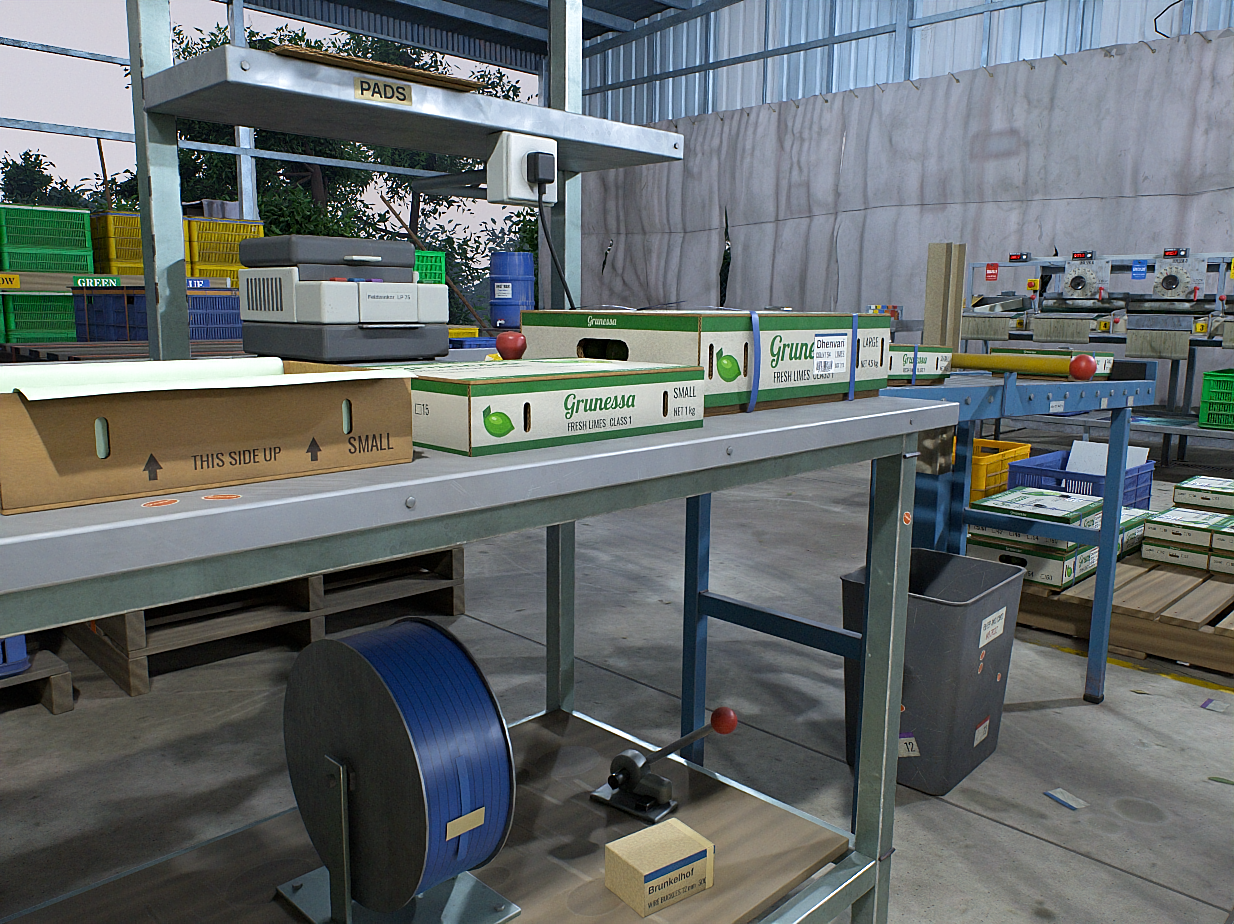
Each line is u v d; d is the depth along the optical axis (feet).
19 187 74.042
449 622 9.787
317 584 8.873
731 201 31.828
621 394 2.918
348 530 2.104
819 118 29.195
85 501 1.902
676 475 3.133
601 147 4.649
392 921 3.892
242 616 8.714
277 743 7.080
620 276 35.846
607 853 4.145
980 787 6.546
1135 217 23.377
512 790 3.713
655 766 5.274
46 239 23.759
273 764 6.760
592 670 8.552
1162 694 8.159
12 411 1.791
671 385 3.076
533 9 33.254
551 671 6.064
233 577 2.109
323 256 3.794
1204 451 22.139
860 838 4.563
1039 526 8.136
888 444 4.100
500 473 2.388
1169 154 22.681
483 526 2.588
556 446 2.752
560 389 2.739
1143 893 5.380
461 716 3.625
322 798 3.982
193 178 58.081
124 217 23.892
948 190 26.576
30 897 5.234
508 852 4.435
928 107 26.858
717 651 9.053
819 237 29.490
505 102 4.182
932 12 27.076
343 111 3.831
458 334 26.590
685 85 33.519
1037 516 9.534
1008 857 5.717
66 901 4.040
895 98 27.453
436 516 2.269
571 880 4.225
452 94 3.987
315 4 31.475
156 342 4.053
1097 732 7.415
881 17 28.092
